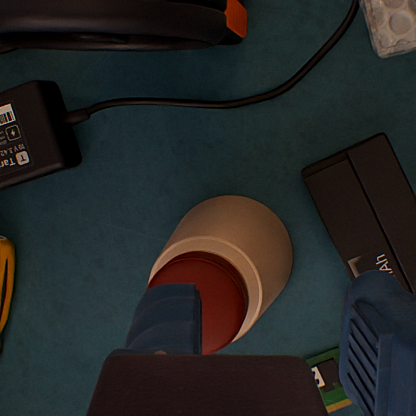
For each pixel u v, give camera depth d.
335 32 0.368
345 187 0.362
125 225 0.400
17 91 0.370
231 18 0.316
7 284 0.398
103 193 0.400
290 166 0.382
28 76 0.398
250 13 0.376
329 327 0.389
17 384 0.421
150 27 0.215
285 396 0.102
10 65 0.399
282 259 0.356
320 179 0.363
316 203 0.365
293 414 0.096
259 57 0.378
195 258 0.286
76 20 0.208
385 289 0.248
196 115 0.387
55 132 0.371
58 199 0.404
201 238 0.310
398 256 0.362
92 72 0.393
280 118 0.380
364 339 0.235
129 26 0.212
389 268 0.363
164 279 0.286
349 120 0.375
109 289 0.405
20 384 0.420
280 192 0.385
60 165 0.372
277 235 0.362
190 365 0.112
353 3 0.365
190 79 0.385
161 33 0.219
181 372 0.109
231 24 0.317
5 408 0.424
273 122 0.381
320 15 0.371
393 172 0.358
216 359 0.115
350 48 0.371
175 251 0.311
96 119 0.395
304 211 0.384
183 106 0.384
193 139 0.389
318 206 0.365
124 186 0.397
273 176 0.384
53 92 0.383
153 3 0.213
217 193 0.390
